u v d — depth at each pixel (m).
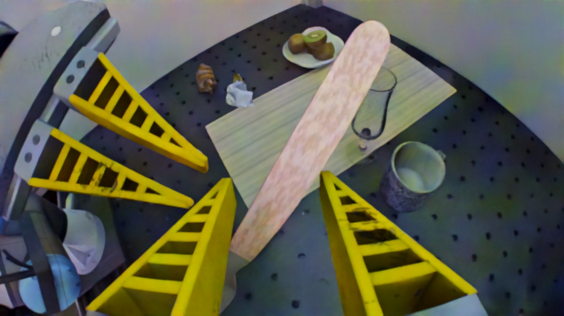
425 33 0.512
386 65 0.538
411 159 0.365
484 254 0.289
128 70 0.587
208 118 0.537
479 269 0.279
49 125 0.072
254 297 0.329
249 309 0.320
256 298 0.328
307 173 0.087
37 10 0.314
